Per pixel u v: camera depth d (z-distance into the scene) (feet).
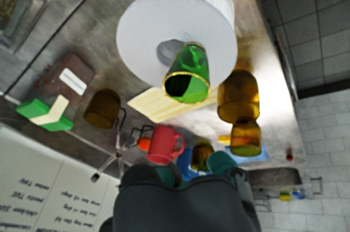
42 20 1.072
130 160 2.222
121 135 2.192
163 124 1.920
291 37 3.850
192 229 0.287
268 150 1.995
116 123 1.937
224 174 0.538
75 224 1.573
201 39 0.667
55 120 1.085
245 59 1.073
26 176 1.358
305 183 2.768
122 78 1.426
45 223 1.388
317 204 3.482
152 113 1.718
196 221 0.295
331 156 3.778
